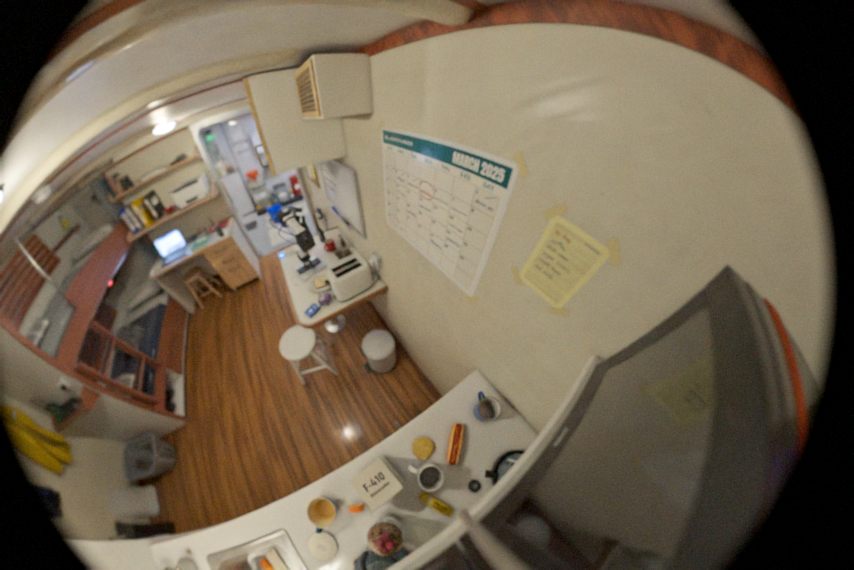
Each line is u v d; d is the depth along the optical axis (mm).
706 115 72
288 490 1006
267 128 660
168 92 254
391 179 722
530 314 467
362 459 584
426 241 722
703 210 122
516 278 460
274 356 1715
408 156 579
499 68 251
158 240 1497
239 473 1017
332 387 1564
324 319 1164
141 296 1461
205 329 1849
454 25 240
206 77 297
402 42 347
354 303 1242
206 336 1791
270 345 1788
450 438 616
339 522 436
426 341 1199
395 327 1686
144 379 979
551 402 508
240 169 3202
